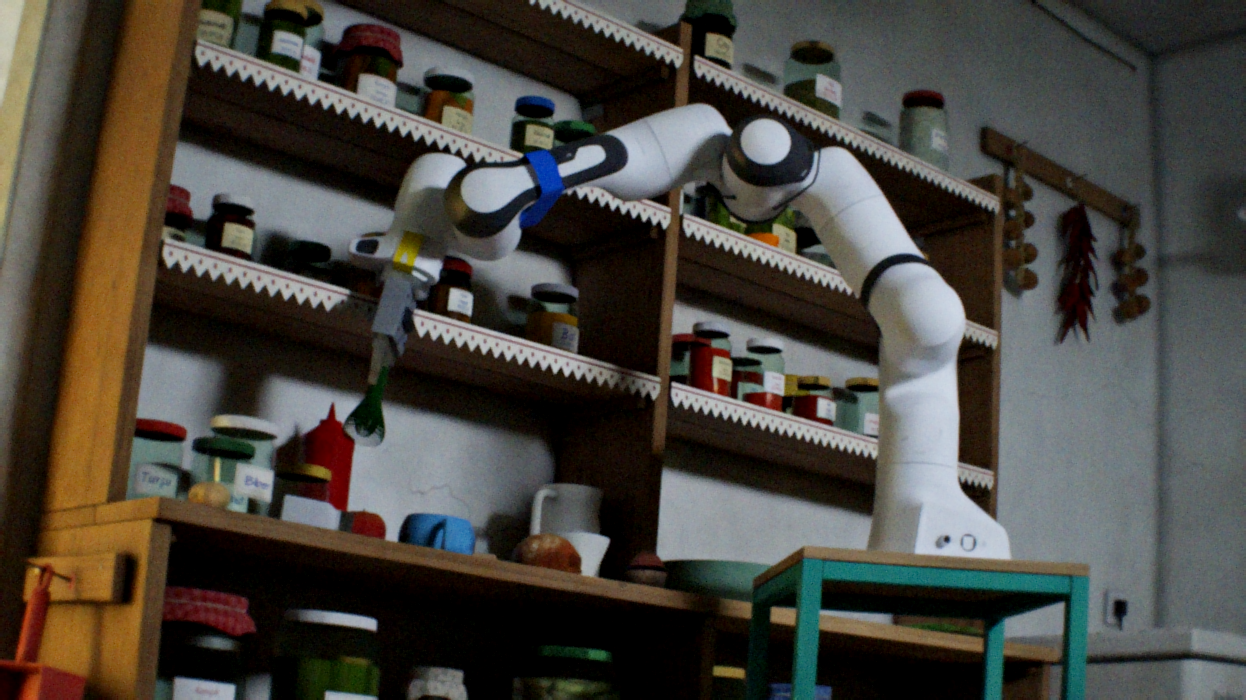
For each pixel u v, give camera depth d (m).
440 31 2.766
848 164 2.309
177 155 2.440
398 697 2.563
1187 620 4.012
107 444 2.067
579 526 2.601
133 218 2.162
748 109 2.999
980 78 3.871
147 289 2.115
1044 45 4.094
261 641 2.418
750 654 2.318
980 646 2.910
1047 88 4.070
